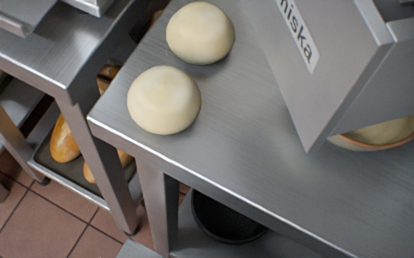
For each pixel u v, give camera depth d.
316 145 0.266
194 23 0.408
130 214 1.080
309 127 0.261
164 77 0.388
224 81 0.433
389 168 0.400
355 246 0.375
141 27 1.262
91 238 1.266
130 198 1.002
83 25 0.458
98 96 0.578
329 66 0.217
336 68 0.210
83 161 1.131
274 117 0.419
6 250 1.255
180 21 0.412
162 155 0.407
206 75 0.435
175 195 0.695
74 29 0.456
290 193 0.393
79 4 0.432
